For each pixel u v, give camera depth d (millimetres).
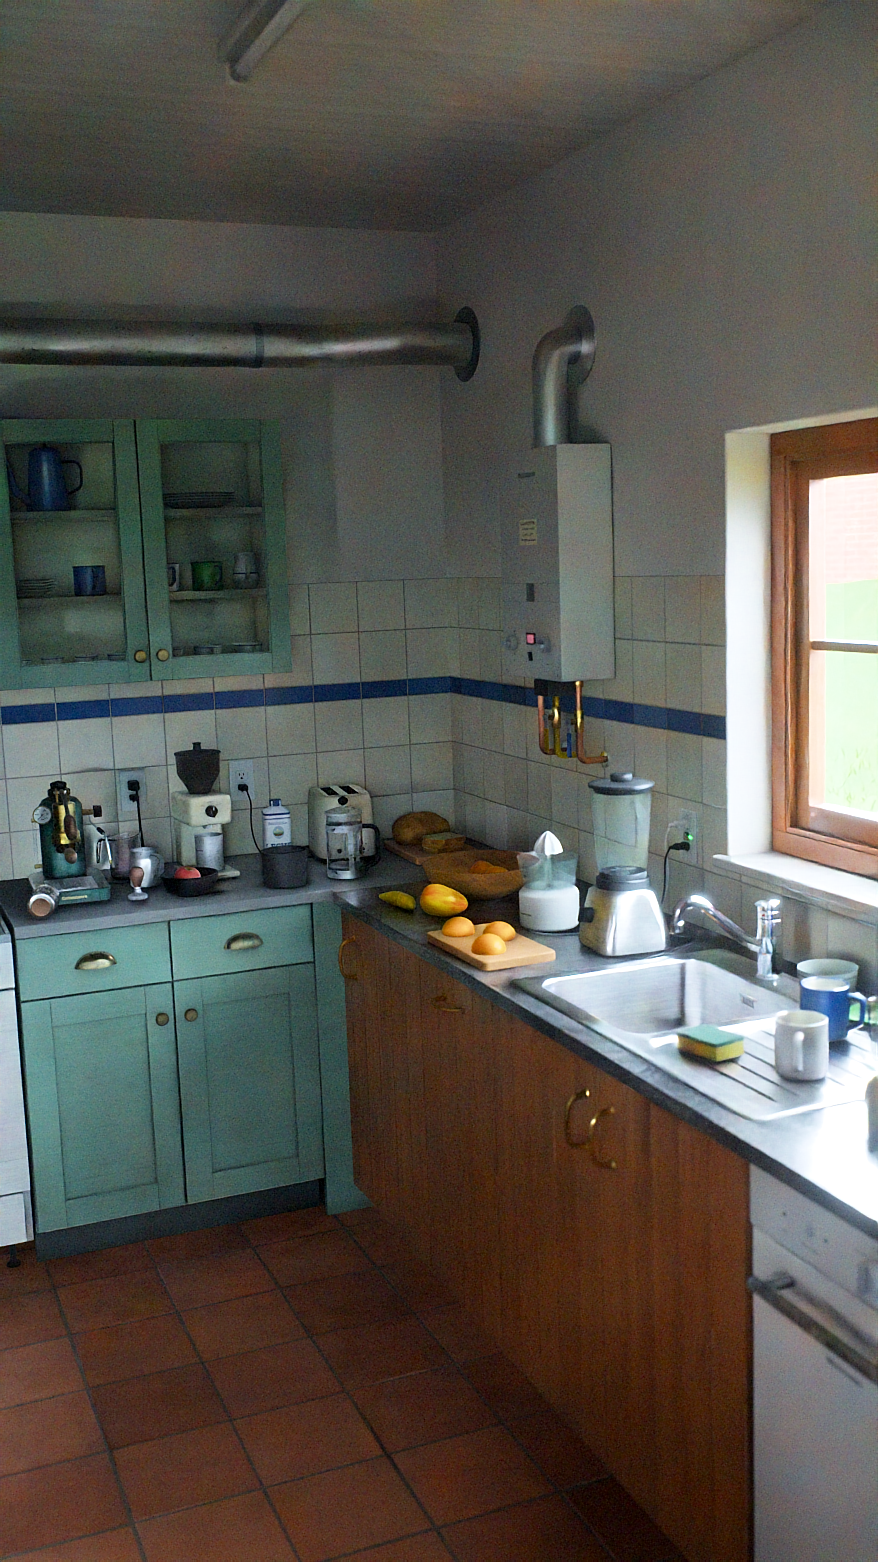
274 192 3900
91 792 4274
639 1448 2595
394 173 3754
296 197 3962
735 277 3052
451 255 4349
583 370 3662
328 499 4430
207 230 4202
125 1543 2722
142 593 3931
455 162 3671
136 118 3220
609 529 3602
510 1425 3045
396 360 4211
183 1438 3042
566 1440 2987
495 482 4208
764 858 3229
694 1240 2355
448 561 4573
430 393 4509
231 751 4414
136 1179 3850
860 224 2683
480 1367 3269
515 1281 3041
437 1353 3332
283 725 4464
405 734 4615
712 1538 2387
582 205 3610
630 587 3560
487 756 4431
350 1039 3926
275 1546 2697
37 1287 3710
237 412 4297
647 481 3444
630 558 3547
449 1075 3282
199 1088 3875
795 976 2971
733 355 3083
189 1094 3867
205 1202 3994
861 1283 1917
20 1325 3526
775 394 2962
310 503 4411
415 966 3420
